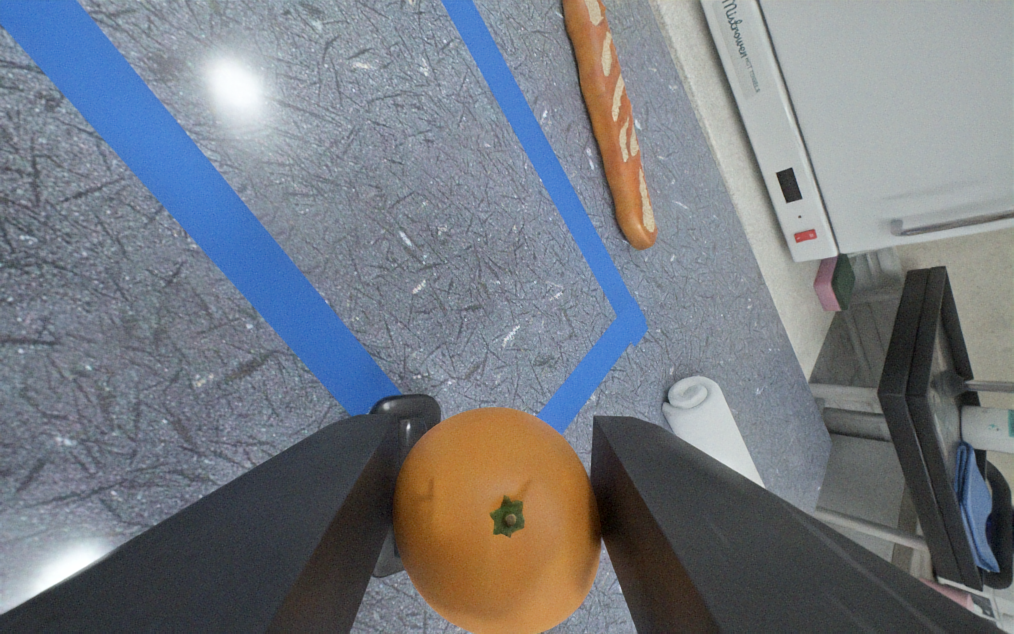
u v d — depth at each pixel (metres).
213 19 0.184
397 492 0.083
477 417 0.088
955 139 0.397
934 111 0.396
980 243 0.683
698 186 0.425
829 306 0.645
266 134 0.192
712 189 0.442
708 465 0.073
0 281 0.139
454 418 0.091
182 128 0.173
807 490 0.511
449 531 0.069
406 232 0.228
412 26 0.243
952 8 0.355
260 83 0.192
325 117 0.208
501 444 0.078
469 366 0.244
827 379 1.013
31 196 0.145
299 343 0.191
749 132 0.519
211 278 0.174
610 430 0.086
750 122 0.511
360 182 0.216
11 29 0.146
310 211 0.200
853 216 0.491
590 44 0.309
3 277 0.140
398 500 0.081
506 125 0.279
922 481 0.573
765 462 0.453
